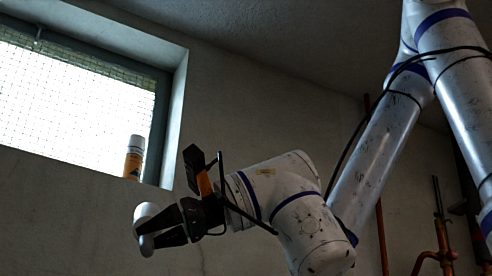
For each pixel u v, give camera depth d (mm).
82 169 1729
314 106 2353
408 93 1235
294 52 2281
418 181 2424
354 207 1110
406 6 1206
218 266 1781
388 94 1256
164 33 2163
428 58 1126
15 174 1625
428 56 1137
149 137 2078
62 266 1559
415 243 2233
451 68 1078
